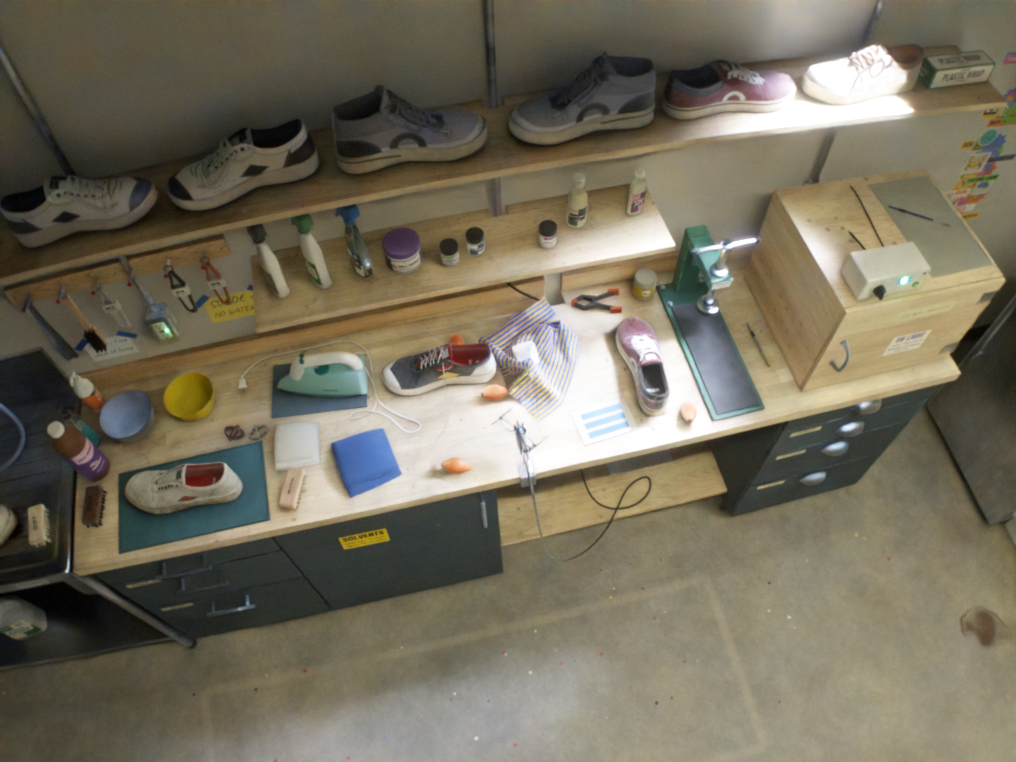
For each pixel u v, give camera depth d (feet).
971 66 5.150
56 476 6.327
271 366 6.839
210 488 5.896
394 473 6.215
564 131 4.849
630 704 8.028
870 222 6.024
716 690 8.072
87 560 5.902
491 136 4.984
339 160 4.751
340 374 6.461
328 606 8.187
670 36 5.070
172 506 6.017
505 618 8.556
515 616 8.565
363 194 4.730
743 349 6.822
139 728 7.936
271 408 6.611
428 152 4.792
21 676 8.212
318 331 6.848
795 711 7.915
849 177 6.777
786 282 6.403
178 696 8.127
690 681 8.133
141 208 4.583
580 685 8.150
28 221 4.402
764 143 6.173
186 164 4.948
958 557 8.736
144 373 6.736
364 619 8.577
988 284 5.710
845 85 5.023
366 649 8.399
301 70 4.664
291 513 6.097
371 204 5.798
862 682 8.038
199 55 4.382
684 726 7.887
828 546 8.881
